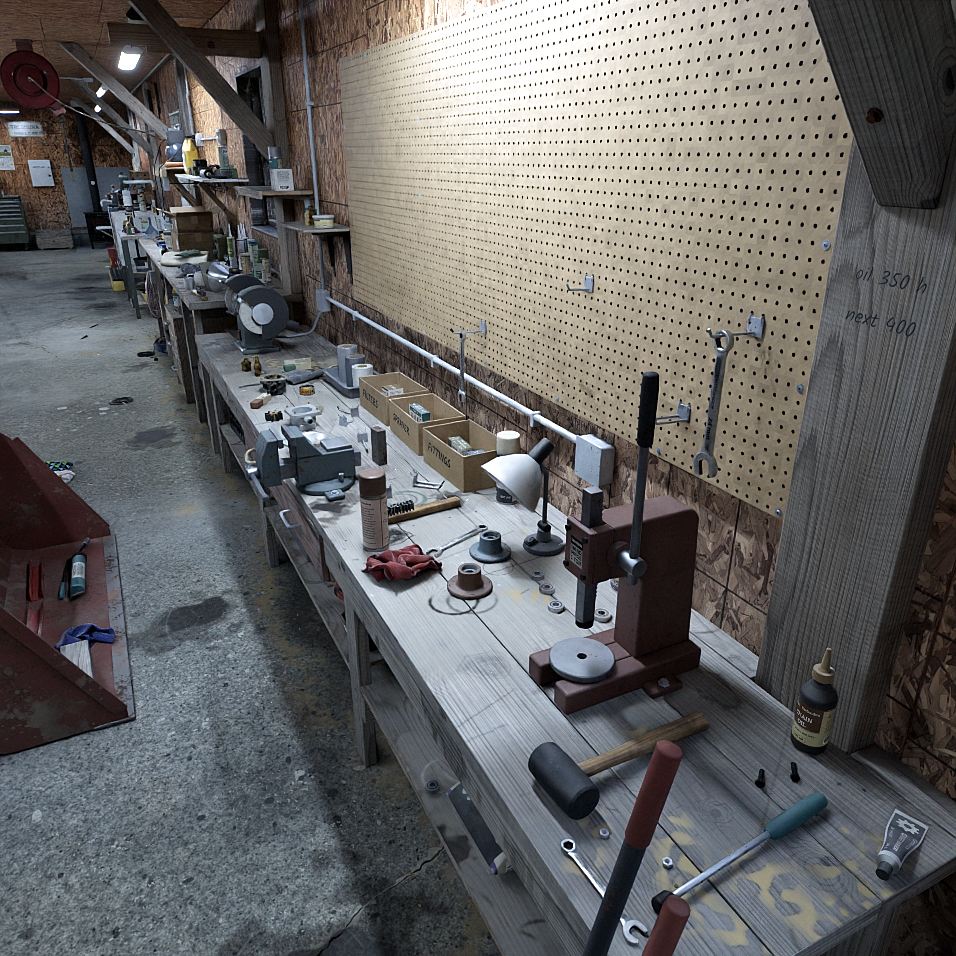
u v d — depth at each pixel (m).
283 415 2.817
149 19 3.573
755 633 1.467
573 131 1.667
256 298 3.470
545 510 1.830
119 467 4.369
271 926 1.775
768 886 1.007
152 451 4.603
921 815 1.115
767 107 1.196
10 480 3.283
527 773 1.192
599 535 1.233
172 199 9.551
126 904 1.828
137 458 4.498
